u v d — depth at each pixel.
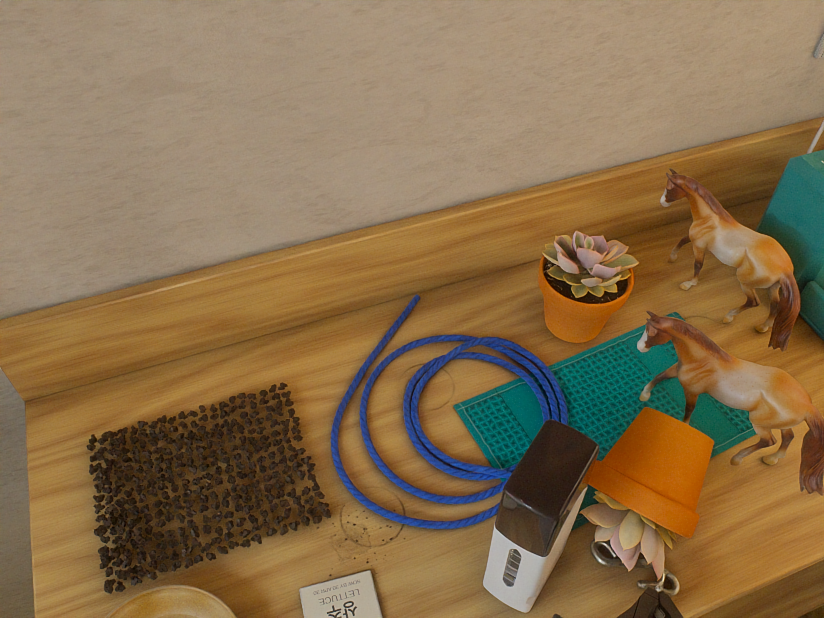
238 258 0.824
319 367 0.862
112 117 0.649
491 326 0.907
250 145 0.723
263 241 0.820
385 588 0.691
